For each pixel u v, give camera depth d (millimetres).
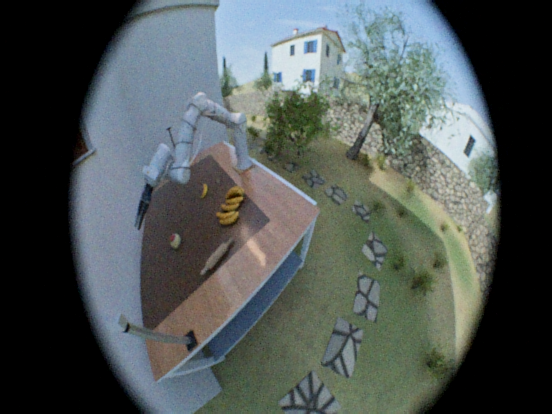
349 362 669
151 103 919
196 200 821
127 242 426
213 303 408
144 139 1039
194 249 561
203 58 1253
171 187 947
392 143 2942
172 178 495
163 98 1060
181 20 575
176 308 347
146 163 1193
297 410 435
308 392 544
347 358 699
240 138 929
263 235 654
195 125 531
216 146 1579
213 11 828
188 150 528
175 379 240
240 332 737
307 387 576
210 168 1142
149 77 697
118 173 439
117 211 374
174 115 1353
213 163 1214
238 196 854
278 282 1038
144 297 306
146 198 337
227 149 1460
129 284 309
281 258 573
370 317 910
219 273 500
